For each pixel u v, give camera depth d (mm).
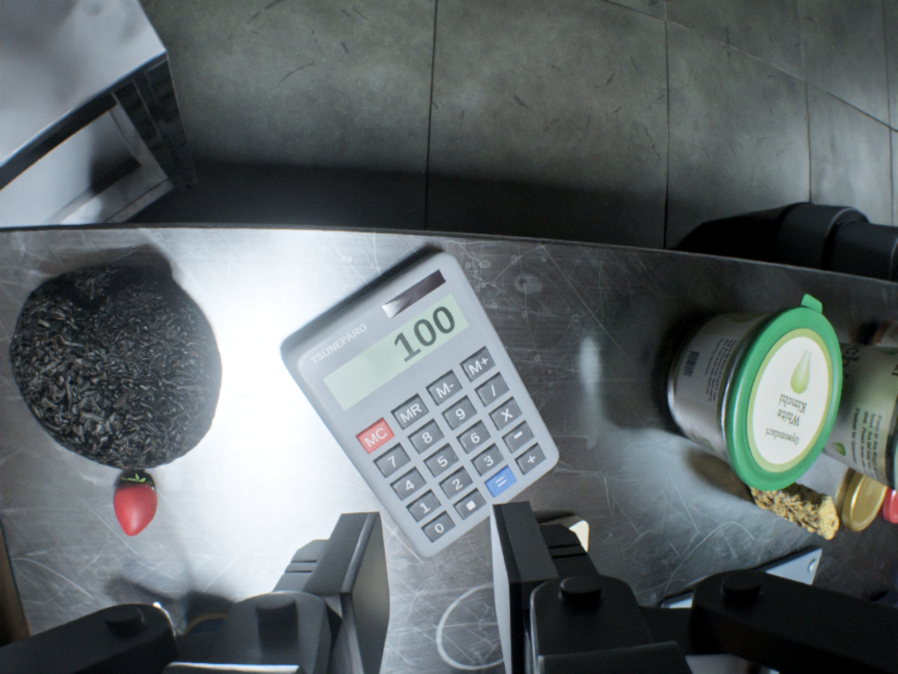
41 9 269
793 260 1468
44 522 280
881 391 342
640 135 1366
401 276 310
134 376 227
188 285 292
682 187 1429
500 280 347
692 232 1459
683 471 419
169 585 309
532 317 357
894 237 1220
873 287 480
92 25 283
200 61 1029
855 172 1689
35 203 762
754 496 445
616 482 398
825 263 1386
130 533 275
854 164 1683
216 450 309
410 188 1207
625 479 401
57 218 819
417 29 1156
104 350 218
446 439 333
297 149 1122
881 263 1230
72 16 277
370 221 1191
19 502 274
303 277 310
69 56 282
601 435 387
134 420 219
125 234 277
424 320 315
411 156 1197
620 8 1299
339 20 1102
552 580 73
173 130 519
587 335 372
